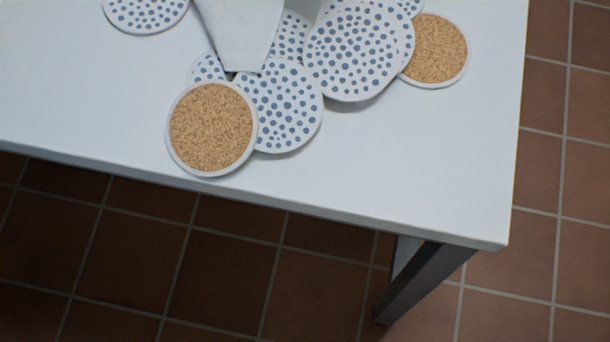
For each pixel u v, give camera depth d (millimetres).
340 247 1369
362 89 662
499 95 694
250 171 651
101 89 680
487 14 733
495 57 711
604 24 1608
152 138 661
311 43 672
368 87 663
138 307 1307
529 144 1474
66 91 678
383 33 674
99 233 1362
